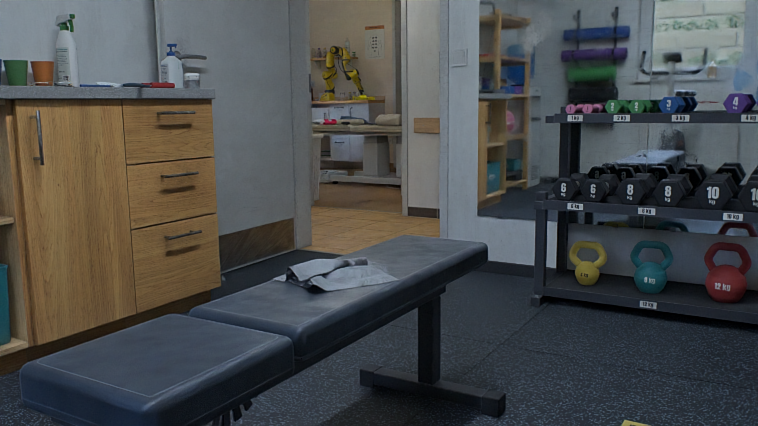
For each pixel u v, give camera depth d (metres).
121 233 2.439
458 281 3.235
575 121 2.758
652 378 2.079
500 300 2.916
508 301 2.900
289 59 3.783
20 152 2.099
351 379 2.100
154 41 3.124
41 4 2.648
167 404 0.918
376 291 1.418
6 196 2.133
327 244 4.130
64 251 2.251
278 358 1.113
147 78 3.105
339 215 5.202
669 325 2.565
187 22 3.102
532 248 3.270
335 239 4.280
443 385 1.924
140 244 2.515
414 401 1.939
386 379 2.002
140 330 1.188
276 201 3.763
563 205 2.709
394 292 1.456
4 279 2.138
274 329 1.211
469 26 3.278
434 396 1.925
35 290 2.173
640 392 1.980
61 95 2.181
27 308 2.175
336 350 1.487
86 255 2.323
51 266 2.215
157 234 2.580
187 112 2.607
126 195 2.446
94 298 2.362
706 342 2.380
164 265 2.619
